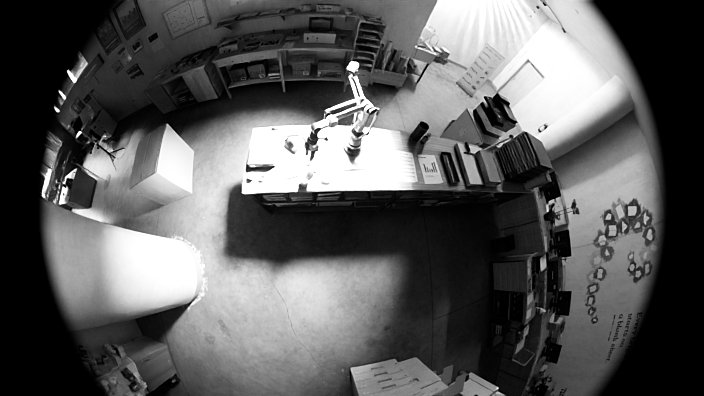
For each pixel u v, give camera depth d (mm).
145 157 1096
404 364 1584
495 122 1634
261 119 2348
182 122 2077
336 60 2595
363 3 1497
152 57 1000
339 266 1993
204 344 1310
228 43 1520
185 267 1338
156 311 788
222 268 1706
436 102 3221
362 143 1377
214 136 2132
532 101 3215
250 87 2507
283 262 1888
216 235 1796
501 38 2676
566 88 1743
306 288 1853
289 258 1914
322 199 1653
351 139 1231
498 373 1659
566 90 1774
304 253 1963
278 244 1934
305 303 1800
